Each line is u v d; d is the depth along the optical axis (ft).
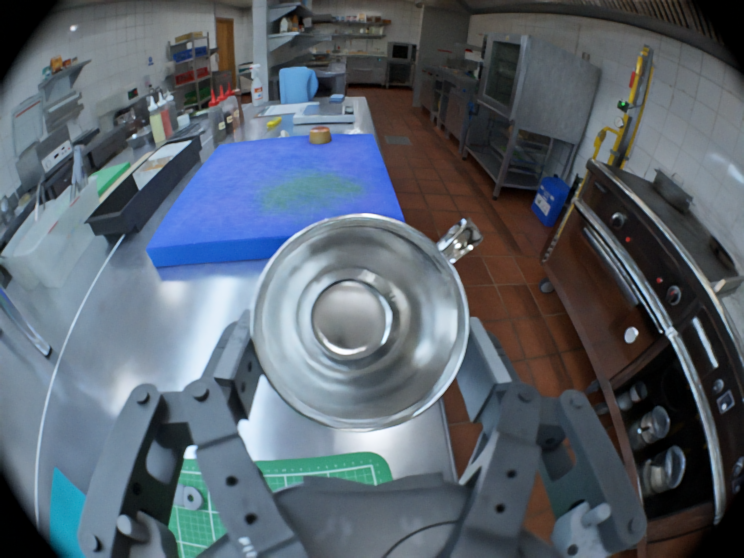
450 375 0.324
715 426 1.036
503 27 8.523
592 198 3.598
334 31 17.129
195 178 2.054
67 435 0.658
